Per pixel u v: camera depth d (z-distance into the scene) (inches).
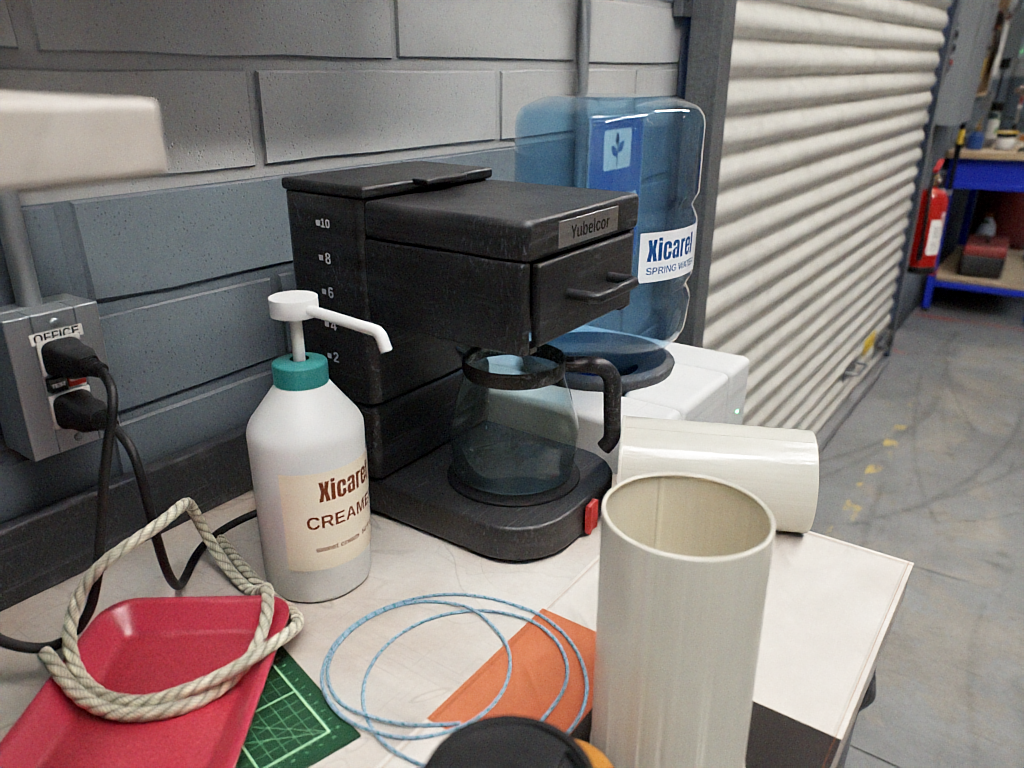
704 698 18.02
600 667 19.50
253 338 33.32
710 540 20.67
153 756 20.59
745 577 17.14
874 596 27.25
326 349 30.80
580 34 47.83
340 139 34.95
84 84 25.87
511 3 42.66
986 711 70.91
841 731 21.73
